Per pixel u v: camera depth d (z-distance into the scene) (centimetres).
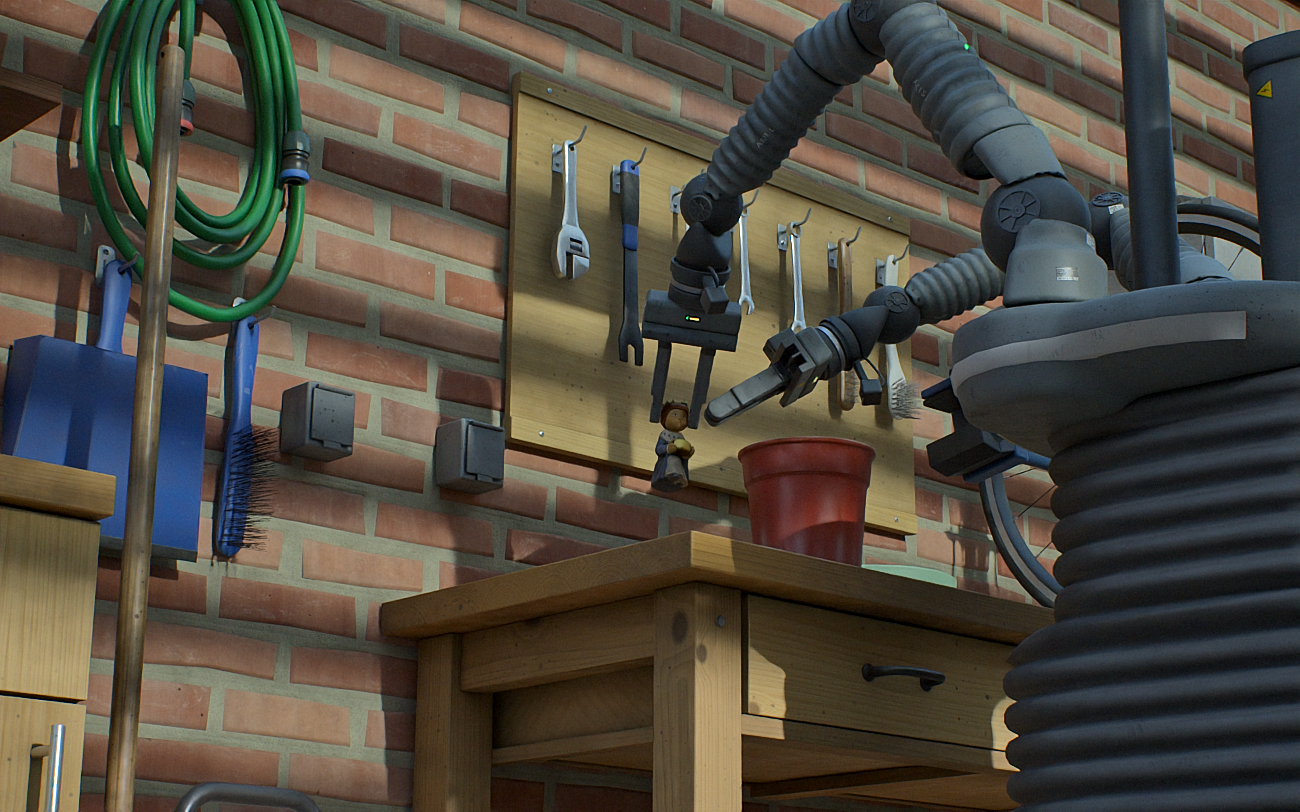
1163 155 229.7
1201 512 201.0
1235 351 197.4
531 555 283.1
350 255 272.3
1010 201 212.1
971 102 218.2
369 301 273.6
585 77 307.1
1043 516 360.9
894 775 278.3
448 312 282.1
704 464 304.9
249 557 253.8
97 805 234.6
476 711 261.7
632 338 295.7
